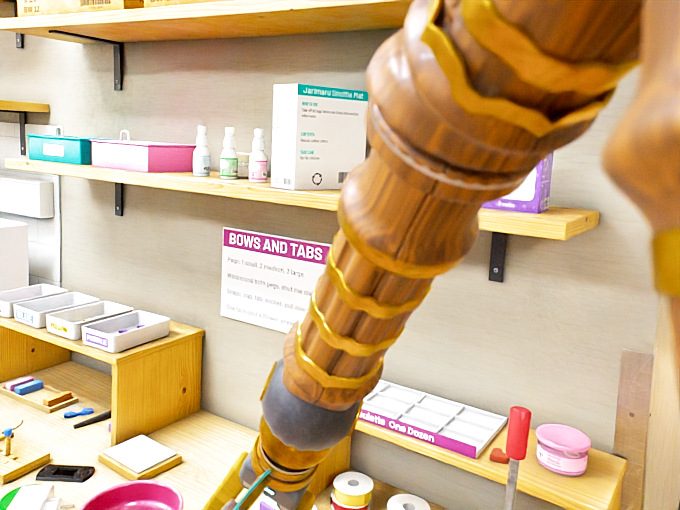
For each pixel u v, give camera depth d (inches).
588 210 37.42
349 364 18.22
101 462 48.99
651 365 36.99
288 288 51.35
